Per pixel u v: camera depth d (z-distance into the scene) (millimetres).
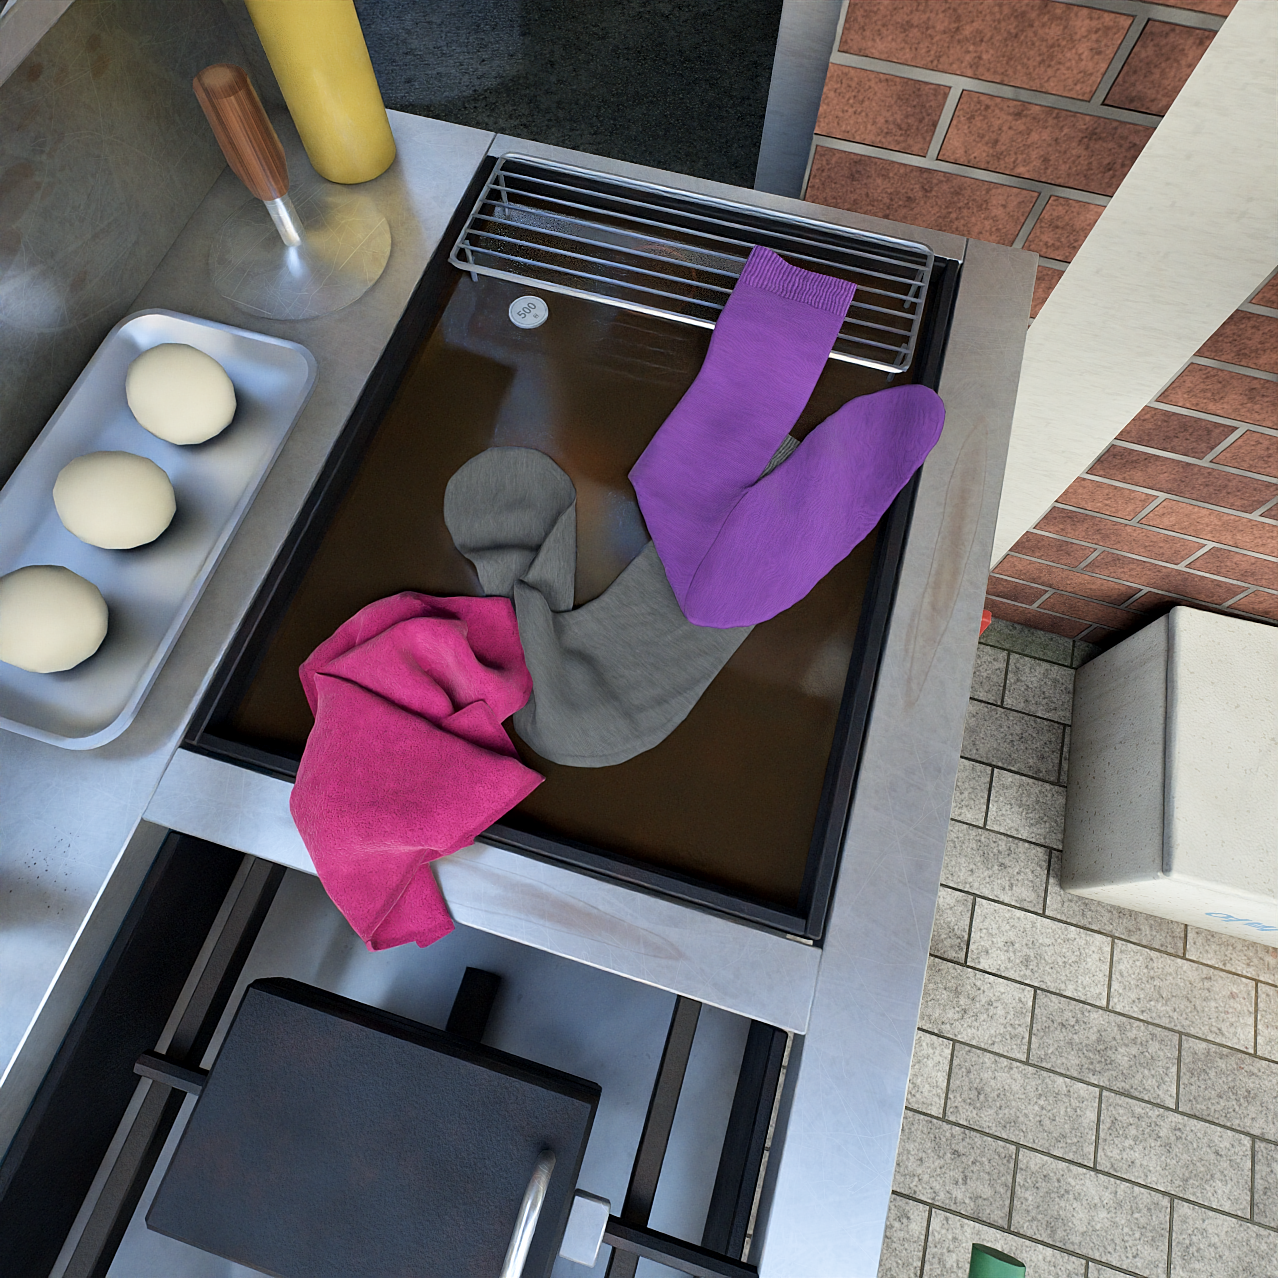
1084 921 1148
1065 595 1193
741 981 380
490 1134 341
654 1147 366
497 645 448
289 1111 344
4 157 421
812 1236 343
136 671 432
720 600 459
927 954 385
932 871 399
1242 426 816
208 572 434
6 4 262
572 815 419
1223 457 861
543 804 421
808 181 711
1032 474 973
